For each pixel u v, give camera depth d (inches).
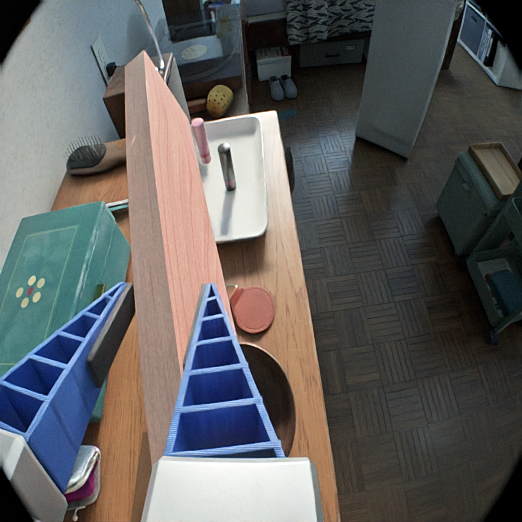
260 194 16.81
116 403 12.17
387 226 56.86
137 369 12.85
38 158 18.45
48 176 19.51
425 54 47.48
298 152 69.97
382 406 41.35
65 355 3.02
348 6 72.07
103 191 19.02
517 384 39.56
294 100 81.11
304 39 75.91
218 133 20.22
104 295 3.55
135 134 5.08
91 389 2.86
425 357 43.97
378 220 57.79
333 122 74.55
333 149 69.35
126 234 16.87
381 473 37.12
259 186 17.16
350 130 72.36
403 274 51.42
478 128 69.66
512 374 40.48
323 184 64.01
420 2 42.30
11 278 11.52
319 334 47.70
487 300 42.45
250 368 11.85
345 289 51.17
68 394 2.45
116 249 14.16
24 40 16.04
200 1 41.27
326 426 11.05
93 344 2.94
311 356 12.41
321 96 80.99
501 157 43.74
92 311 3.35
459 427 38.37
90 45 25.62
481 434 37.32
